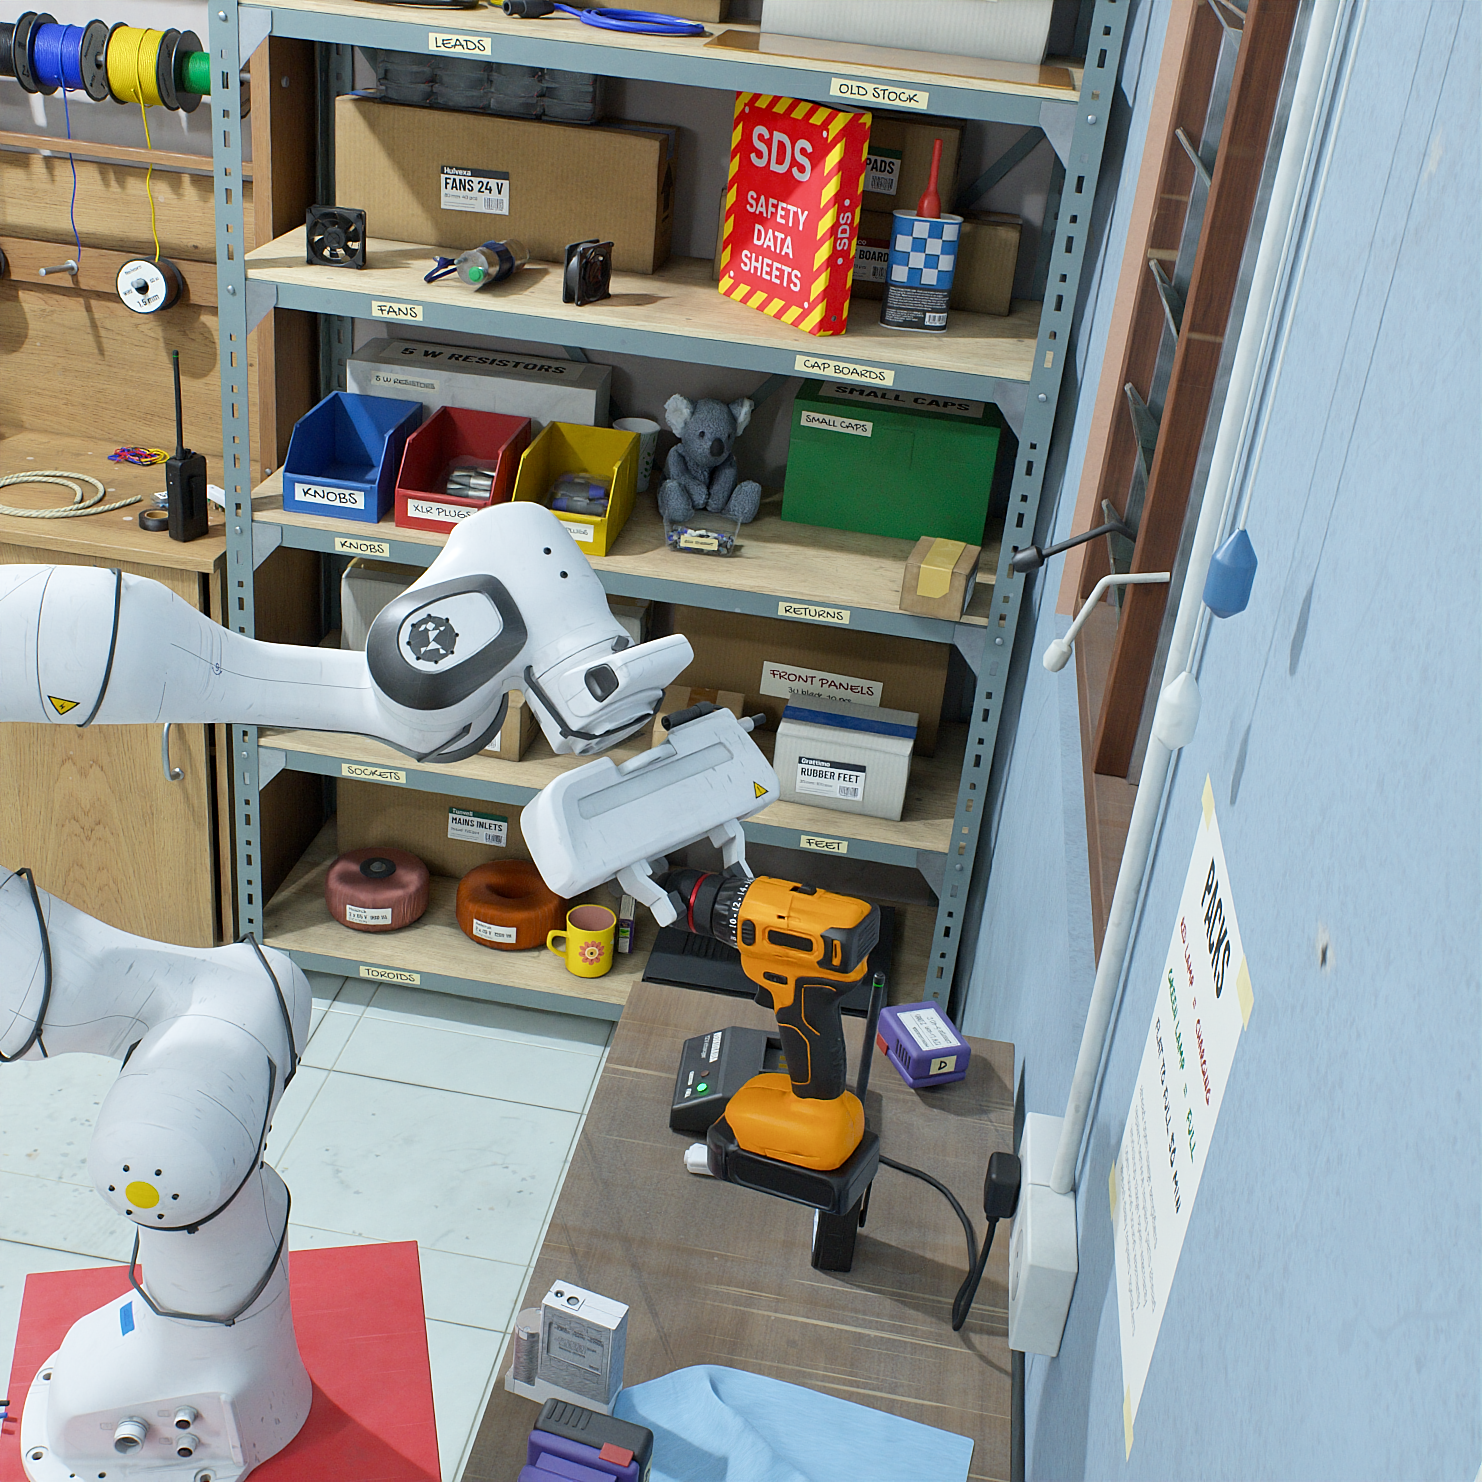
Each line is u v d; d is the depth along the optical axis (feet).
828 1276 5.185
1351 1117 2.224
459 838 10.967
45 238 10.244
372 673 4.055
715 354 8.455
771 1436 4.642
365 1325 5.095
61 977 4.080
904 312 8.735
